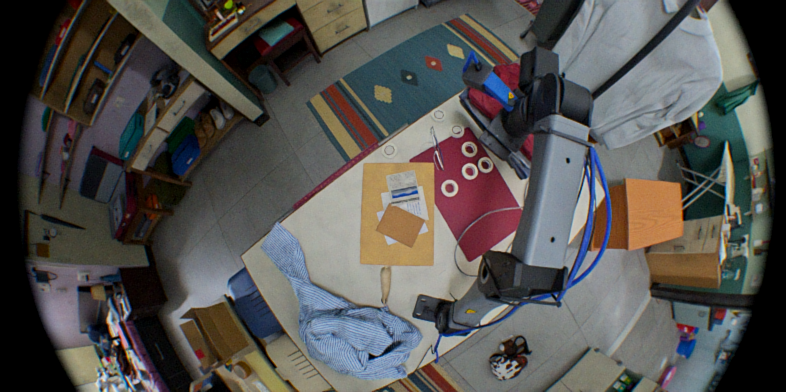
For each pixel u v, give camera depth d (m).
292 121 1.545
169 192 1.296
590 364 0.871
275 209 1.423
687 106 0.231
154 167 1.340
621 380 0.548
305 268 0.603
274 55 1.283
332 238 0.632
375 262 0.608
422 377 1.139
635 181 0.855
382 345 0.481
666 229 0.762
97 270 0.627
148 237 1.337
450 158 0.654
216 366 0.609
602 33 0.401
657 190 0.824
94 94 0.417
